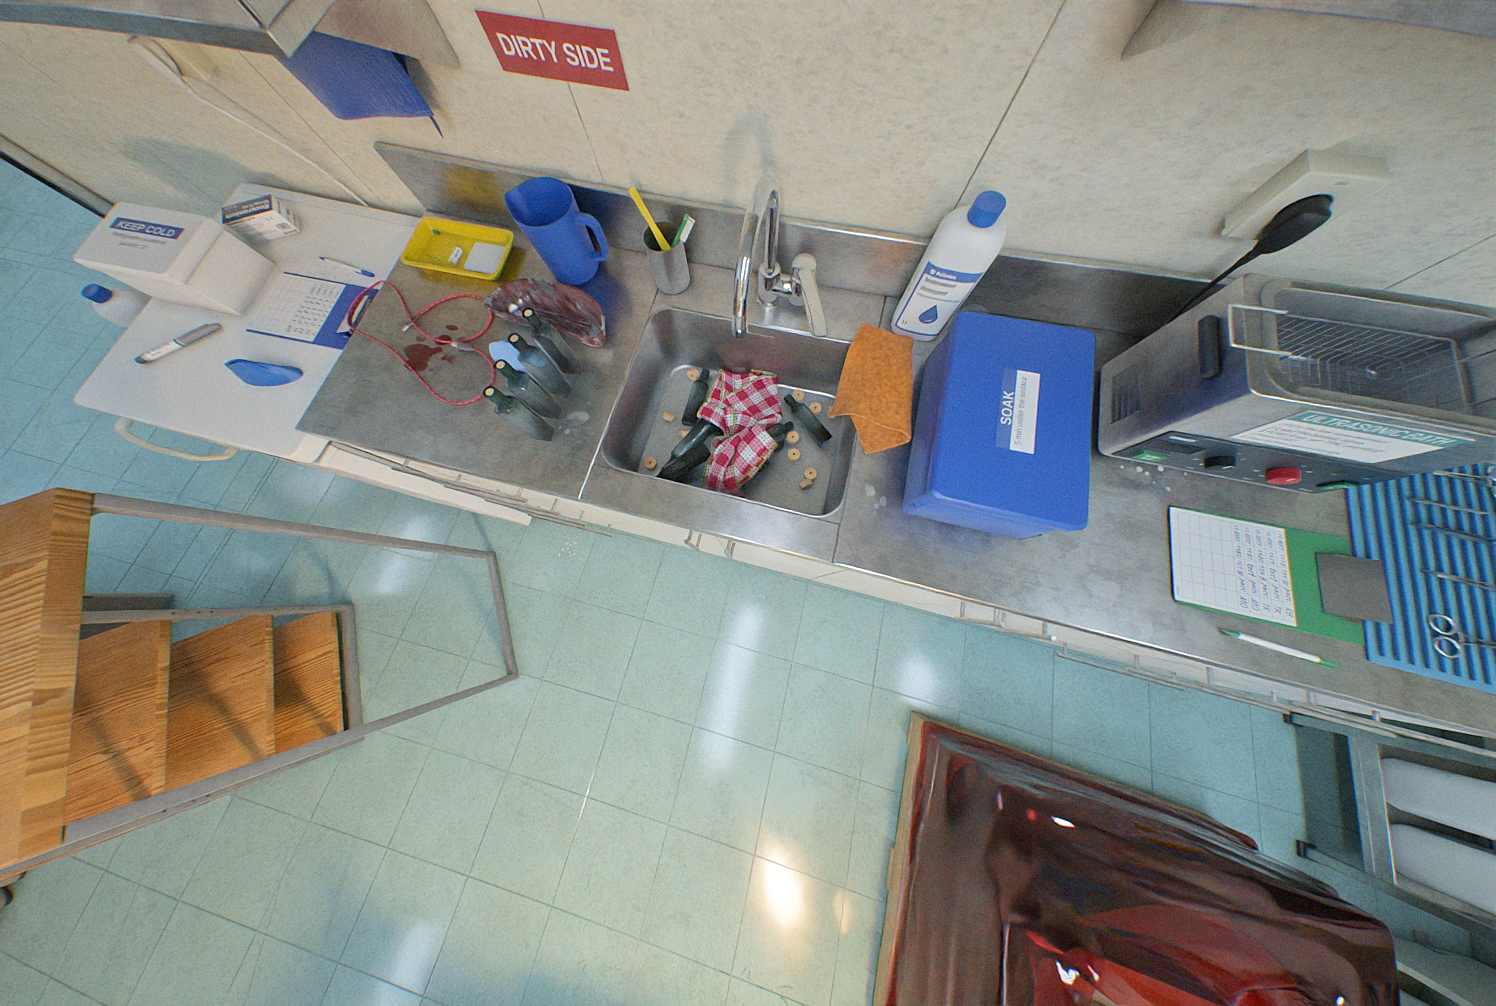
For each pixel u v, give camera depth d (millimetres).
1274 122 448
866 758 1312
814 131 554
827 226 665
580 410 724
